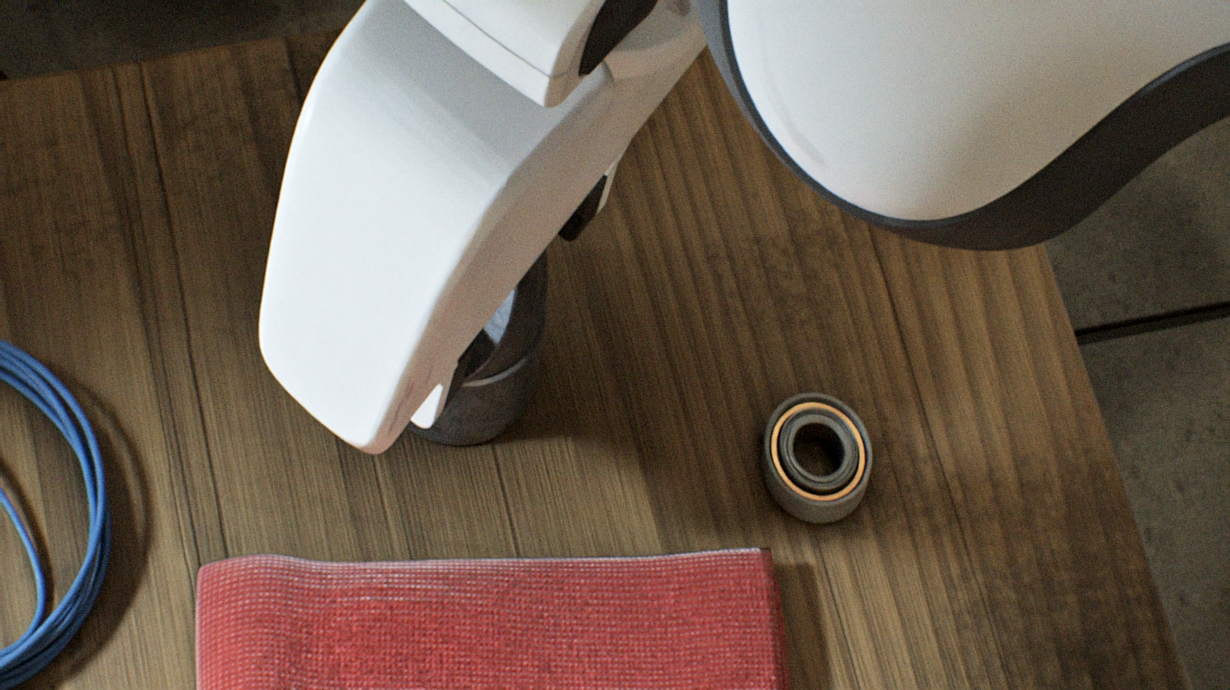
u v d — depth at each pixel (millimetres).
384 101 723
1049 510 901
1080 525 900
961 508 898
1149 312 2090
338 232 728
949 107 579
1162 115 576
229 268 905
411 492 876
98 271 898
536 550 872
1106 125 578
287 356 752
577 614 857
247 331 895
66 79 930
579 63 691
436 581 855
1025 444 911
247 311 898
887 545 888
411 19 737
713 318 919
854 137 591
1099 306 2086
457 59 734
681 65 842
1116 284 2097
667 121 952
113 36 2087
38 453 866
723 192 941
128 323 891
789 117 597
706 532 883
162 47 2088
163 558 855
